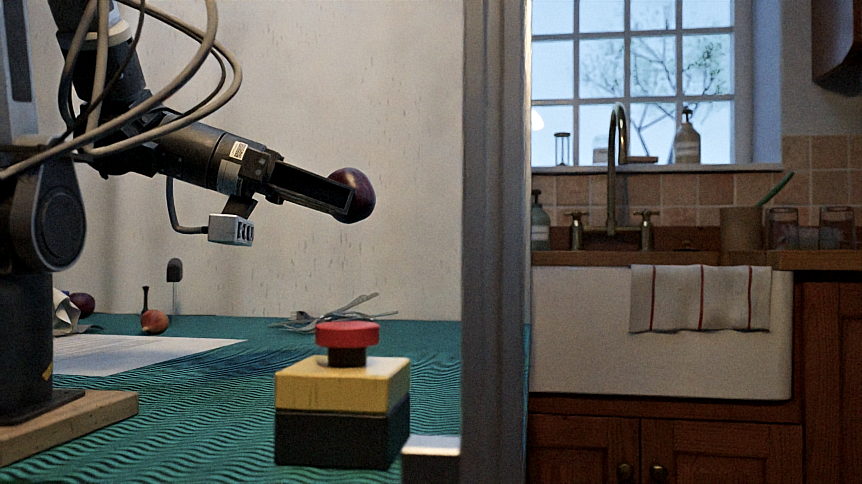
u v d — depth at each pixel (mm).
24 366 424
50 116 1390
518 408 311
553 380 1328
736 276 1273
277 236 1300
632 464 1320
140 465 376
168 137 588
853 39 1589
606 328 1313
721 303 1274
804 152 1824
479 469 314
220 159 593
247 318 1264
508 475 311
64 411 429
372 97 1279
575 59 2176
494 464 319
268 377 651
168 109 616
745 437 1289
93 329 1059
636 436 1320
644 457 1316
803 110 1831
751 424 1288
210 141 595
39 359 435
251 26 1320
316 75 1306
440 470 318
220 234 575
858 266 1248
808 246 1593
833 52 1693
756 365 1271
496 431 319
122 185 1354
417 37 1281
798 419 1295
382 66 1279
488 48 324
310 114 1306
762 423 1287
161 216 1346
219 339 942
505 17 316
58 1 525
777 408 1281
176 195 1341
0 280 415
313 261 1299
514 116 315
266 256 1302
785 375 1267
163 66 1353
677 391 1292
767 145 1943
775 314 1266
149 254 1353
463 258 317
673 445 1309
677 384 1292
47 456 391
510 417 312
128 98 580
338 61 1301
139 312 1353
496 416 320
